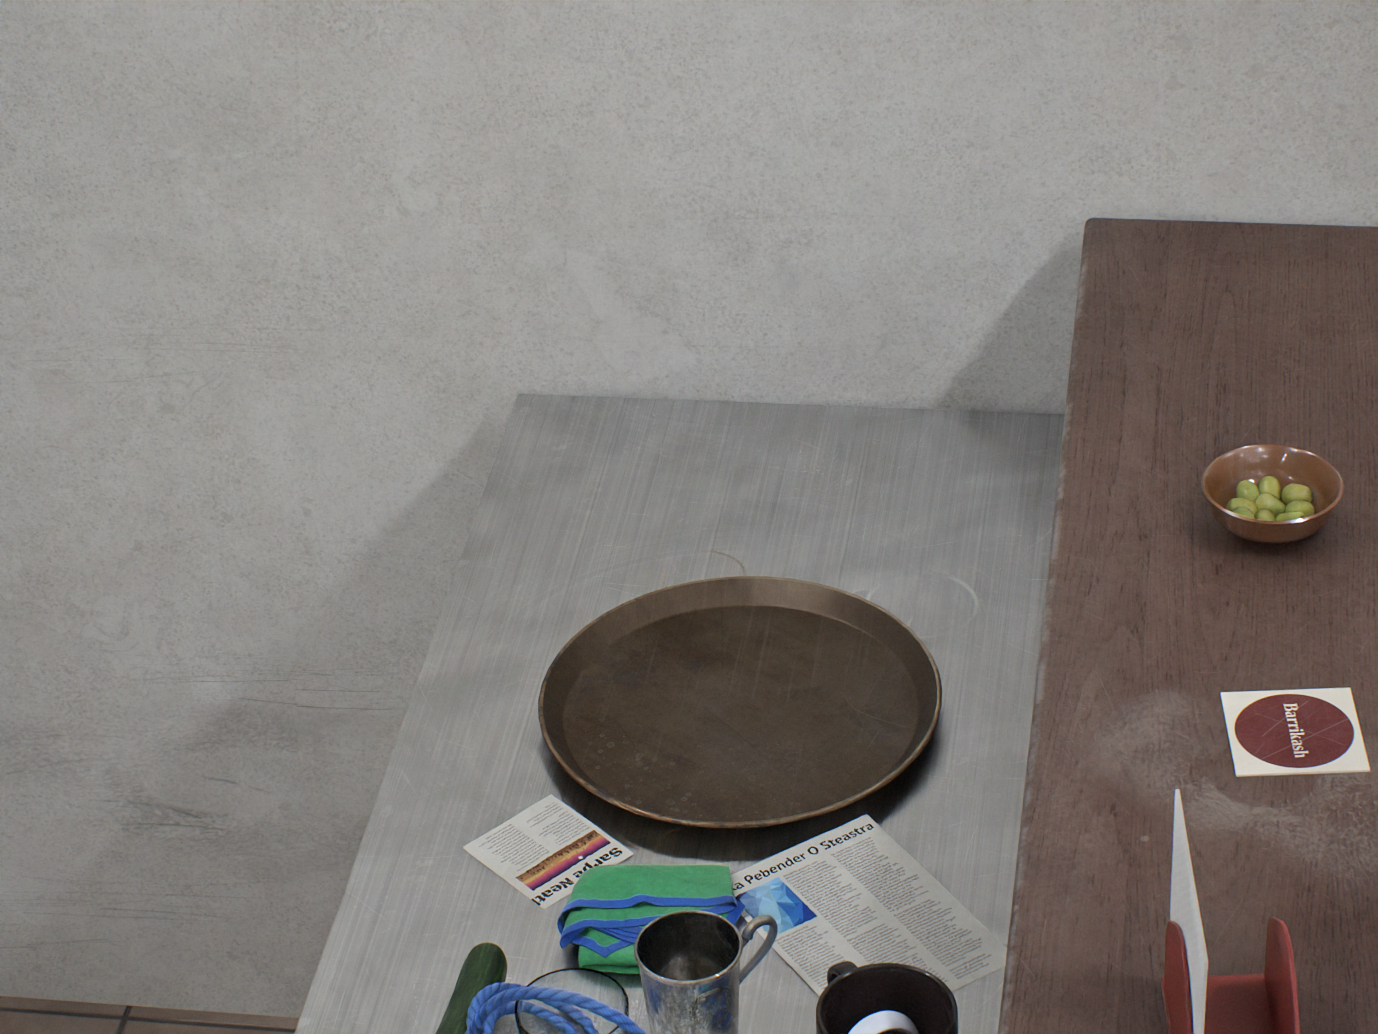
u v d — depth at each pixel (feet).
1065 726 7.945
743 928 8.487
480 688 9.370
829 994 7.864
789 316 10.396
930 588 9.637
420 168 10.289
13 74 10.316
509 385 10.713
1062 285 10.177
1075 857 7.555
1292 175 9.832
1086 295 9.545
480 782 9.028
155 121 10.337
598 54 9.959
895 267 10.232
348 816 11.917
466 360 10.682
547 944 8.479
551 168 10.216
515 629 9.588
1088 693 8.043
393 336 10.672
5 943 12.577
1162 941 7.309
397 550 11.177
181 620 11.504
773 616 9.553
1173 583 8.388
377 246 10.481
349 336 10.698
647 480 10.173
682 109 10.025
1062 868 7.527
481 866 8.743
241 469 11.080
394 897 8.661
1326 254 9.658
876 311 10.335
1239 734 7.872
